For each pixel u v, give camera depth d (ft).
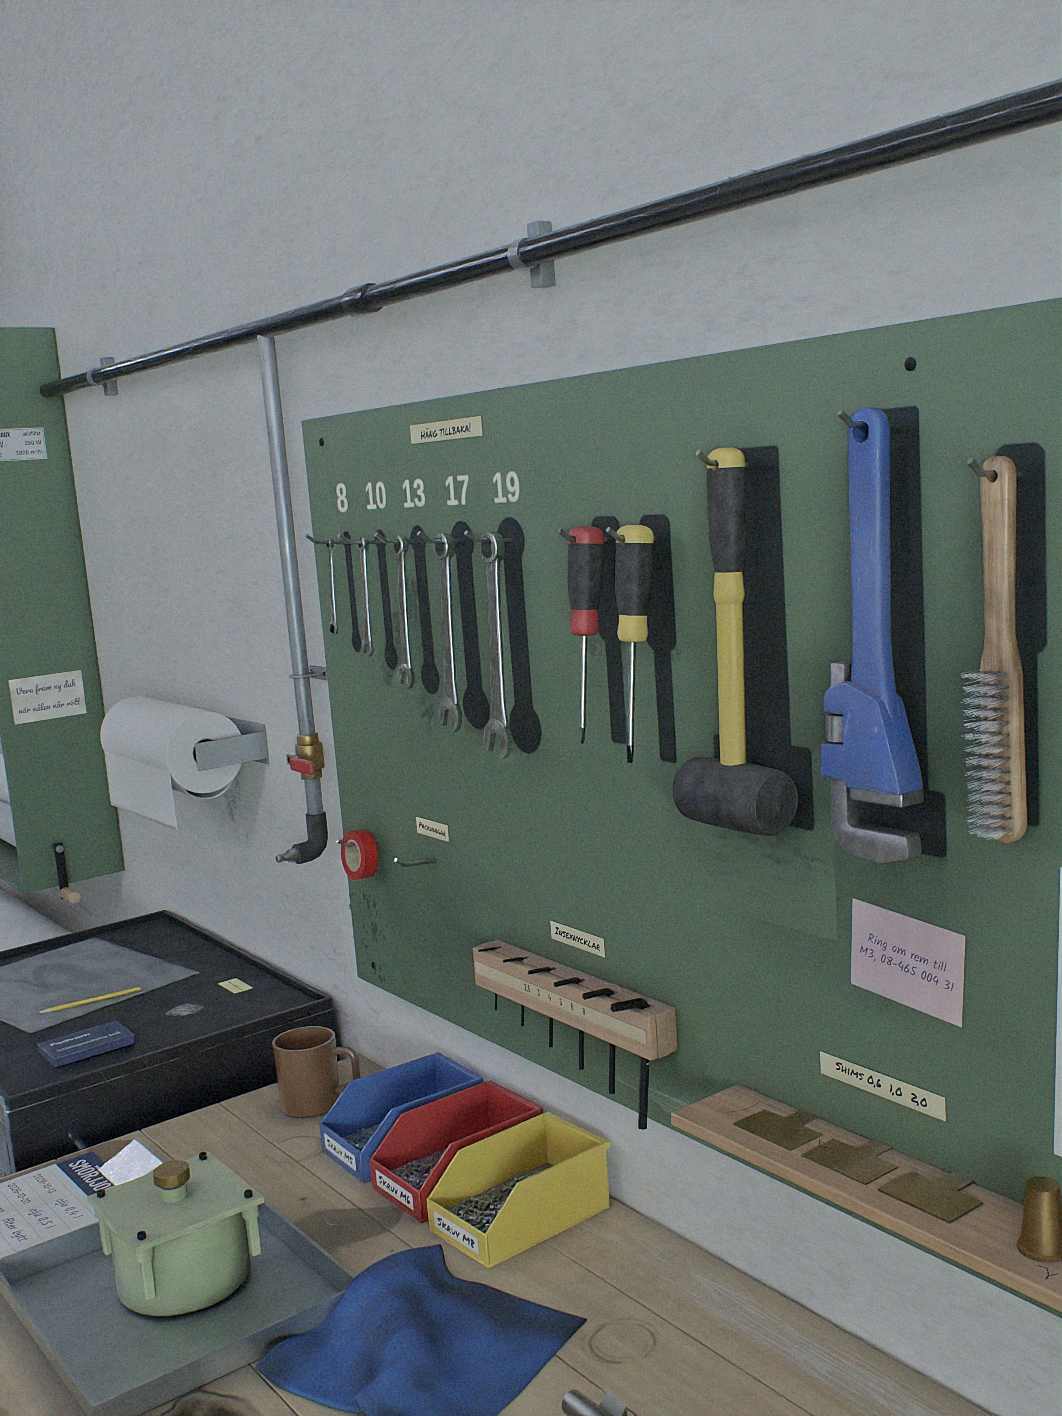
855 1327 4.151
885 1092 3.785
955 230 3.276
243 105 5.915
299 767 5.982
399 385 5.301
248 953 7.269
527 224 4.440
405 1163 5.272
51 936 8.880
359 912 6.096
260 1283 4.628
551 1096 5.264
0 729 8.189
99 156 7.223
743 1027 4.208
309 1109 5.821
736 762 3.859
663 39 3.921
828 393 3.553
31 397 8.104
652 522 4.161
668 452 4.059
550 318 4.518
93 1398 4.095
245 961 7.248
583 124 4.242
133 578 7.808
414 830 5.596
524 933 5.080
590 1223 4.852
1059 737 3.182
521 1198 4.679
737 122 3.754
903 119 3.340
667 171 3.992
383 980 6.020
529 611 4.732
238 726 6.966
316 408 5.839
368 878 5.977
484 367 4.849
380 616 5.534
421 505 5.159
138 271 7.067
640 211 3.914
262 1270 4.705
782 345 3.648
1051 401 3.061
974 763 3.174
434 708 5.323
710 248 3.908
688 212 3.770
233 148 6.048
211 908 7.683
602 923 4.690
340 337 5.590
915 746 3.512
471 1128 5.444
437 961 5.620
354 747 5.885
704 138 3.858
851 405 3.500
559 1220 4.797
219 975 7.065
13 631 8.169
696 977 4.345
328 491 5.705
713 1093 4.371
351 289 5.221
